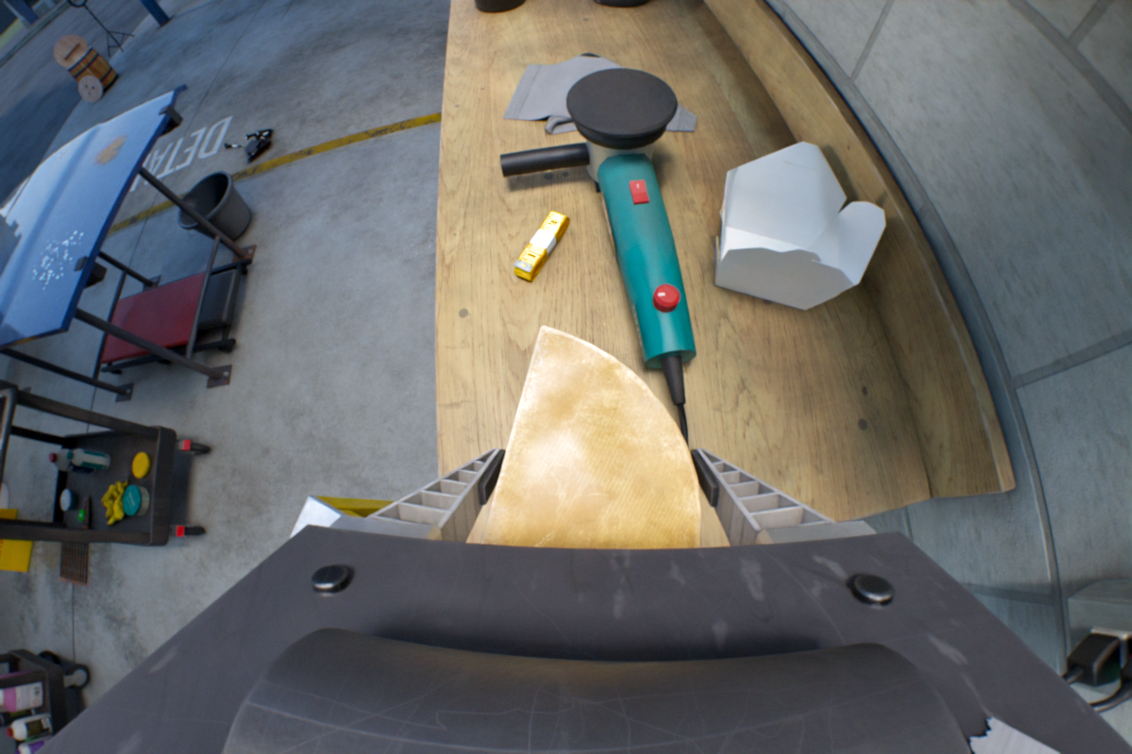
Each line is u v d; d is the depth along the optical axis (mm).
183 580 1271
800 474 381
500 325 471
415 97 1988
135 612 1236
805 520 93
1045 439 233
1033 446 245
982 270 288
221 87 2443
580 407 135
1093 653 126
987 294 286
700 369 429
